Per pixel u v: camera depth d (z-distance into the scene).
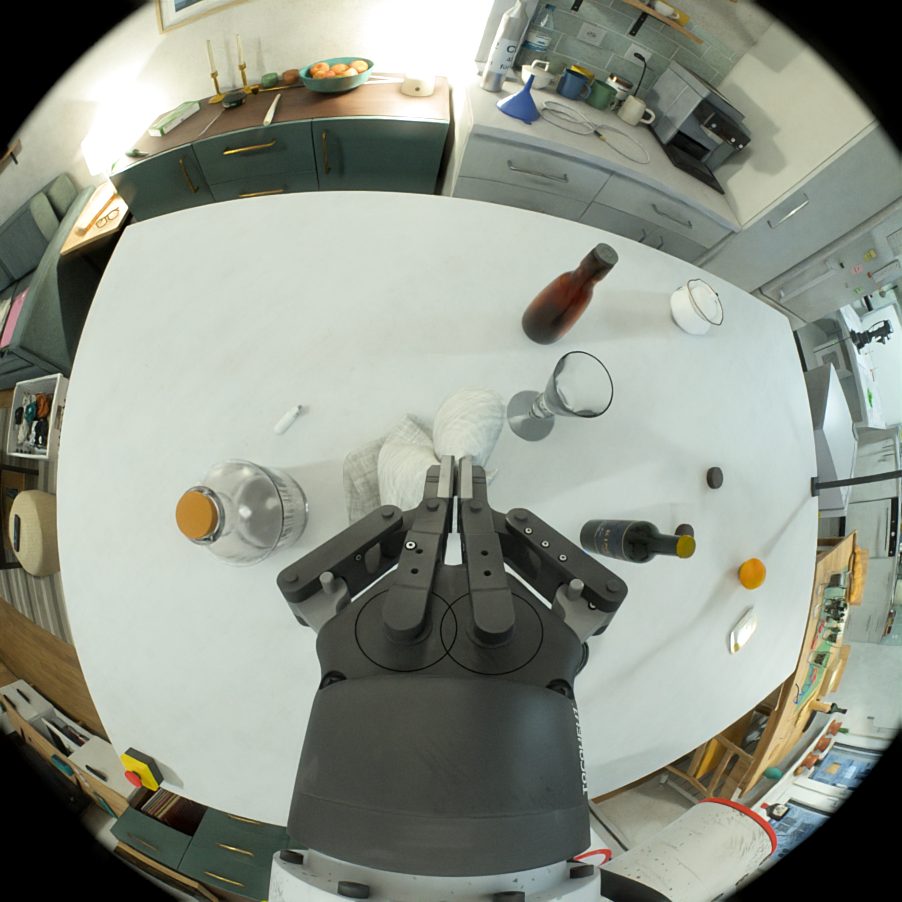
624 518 0.513
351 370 0.473
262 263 0.473
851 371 1.559
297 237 0.491
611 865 0.055
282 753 0.354
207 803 0.278
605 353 0.555
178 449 0.409
